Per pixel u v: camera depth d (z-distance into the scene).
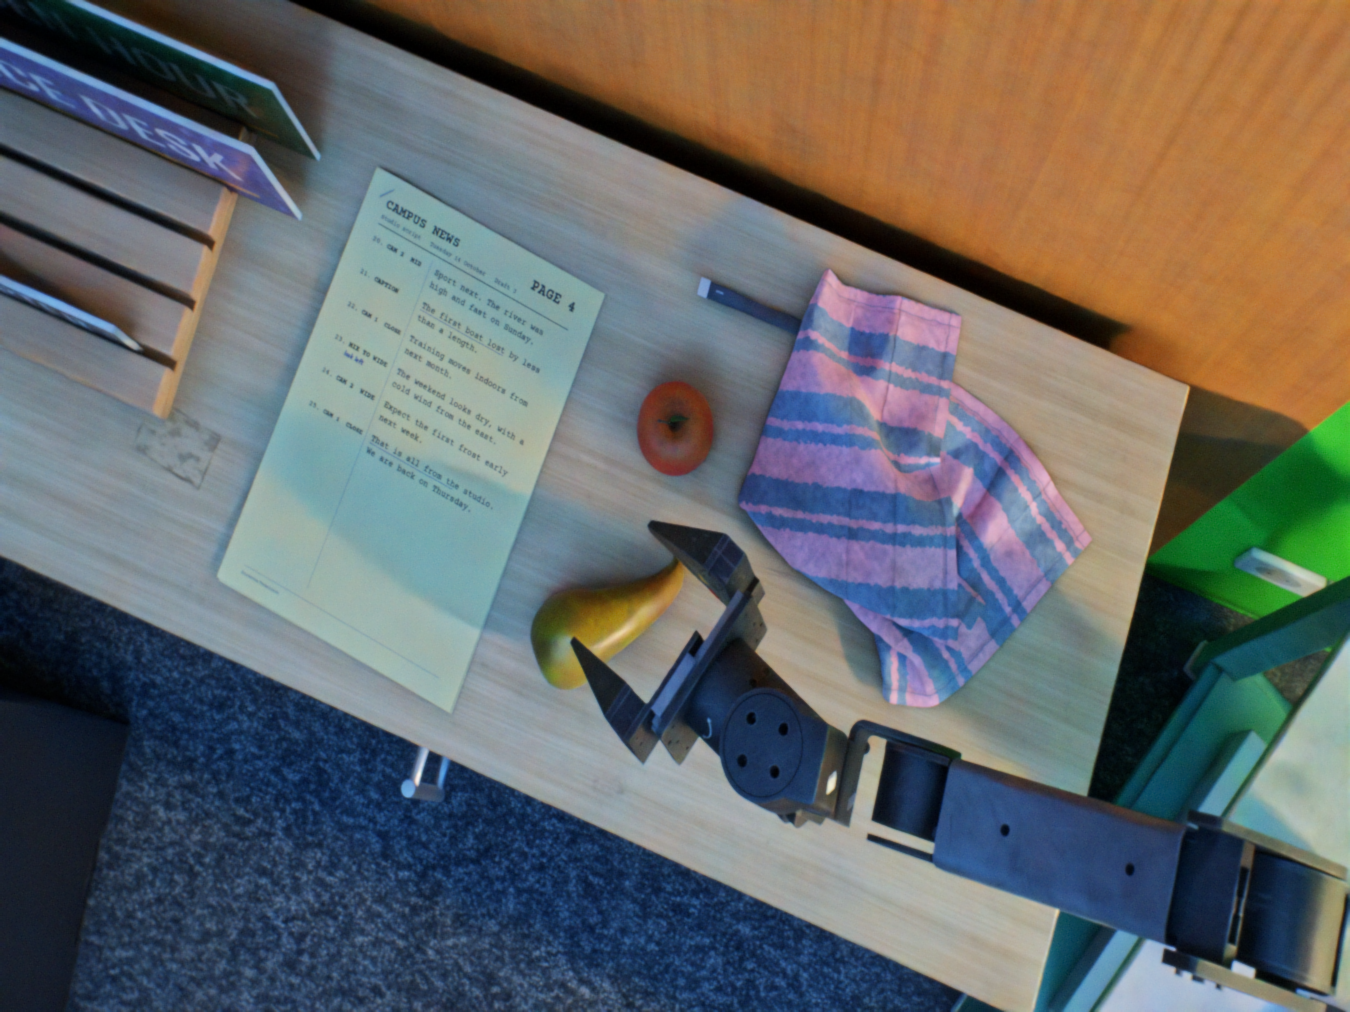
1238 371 1.662
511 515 1.639
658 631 1.628
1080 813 1.300
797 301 1.662
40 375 1.664
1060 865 1.299
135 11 1.705
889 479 1.604
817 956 2.472
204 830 2.504
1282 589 2.322
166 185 1.645
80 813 2.399
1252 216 1.349
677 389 1.602
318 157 1.664
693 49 1.498
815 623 1.626
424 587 1.632
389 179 1.678
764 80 1.496
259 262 1.674
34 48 1.662
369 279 1.667
